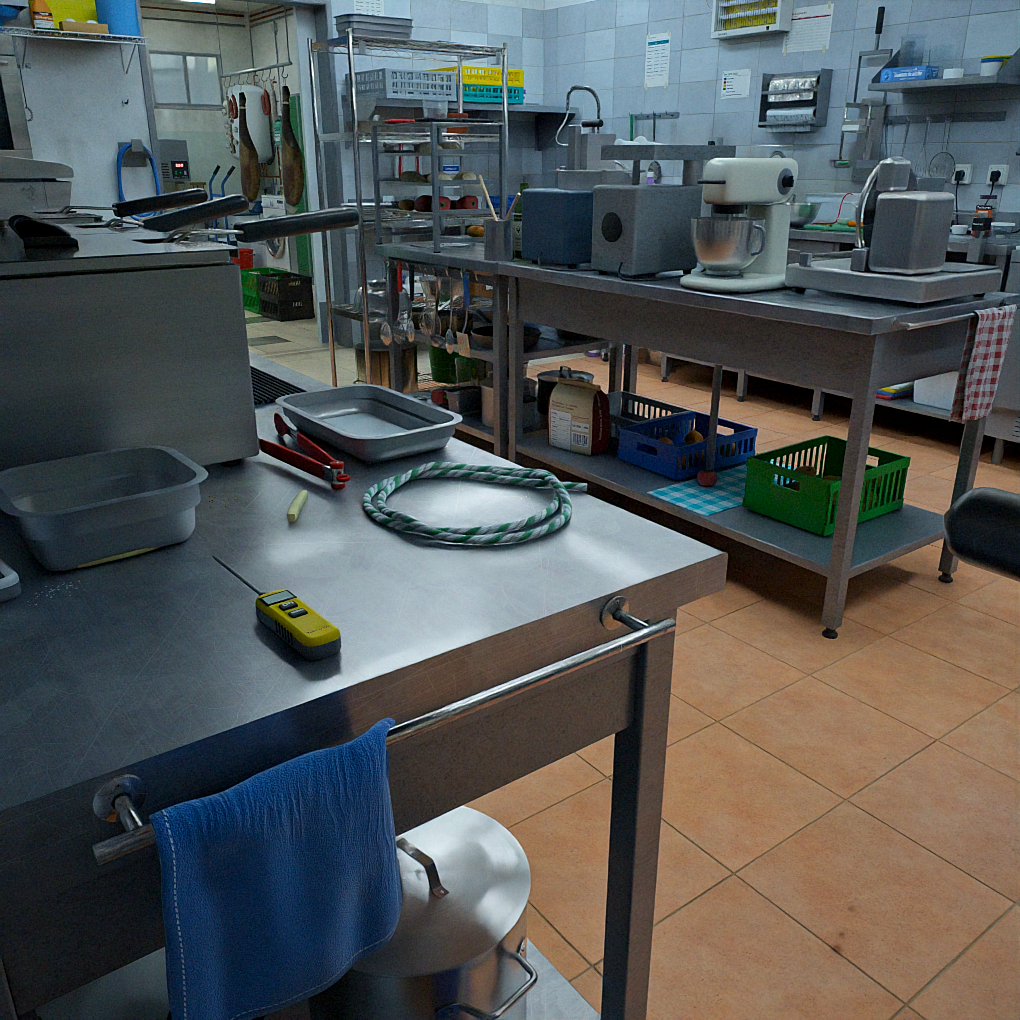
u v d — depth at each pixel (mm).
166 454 931
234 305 1019
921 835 1748
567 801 1839
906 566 2902
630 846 961
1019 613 2603
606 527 911
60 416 945
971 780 1902
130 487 942
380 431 1219
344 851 592
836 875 1650
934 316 2265
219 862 552
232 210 1401
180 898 535
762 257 2607
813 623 2545
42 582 791
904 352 2325
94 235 1161
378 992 960
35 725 592
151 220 1340
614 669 867
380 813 606
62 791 533
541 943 1506
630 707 900
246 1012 593
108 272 937
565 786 1883
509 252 3279
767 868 1666
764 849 1712
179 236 1148
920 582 2792
